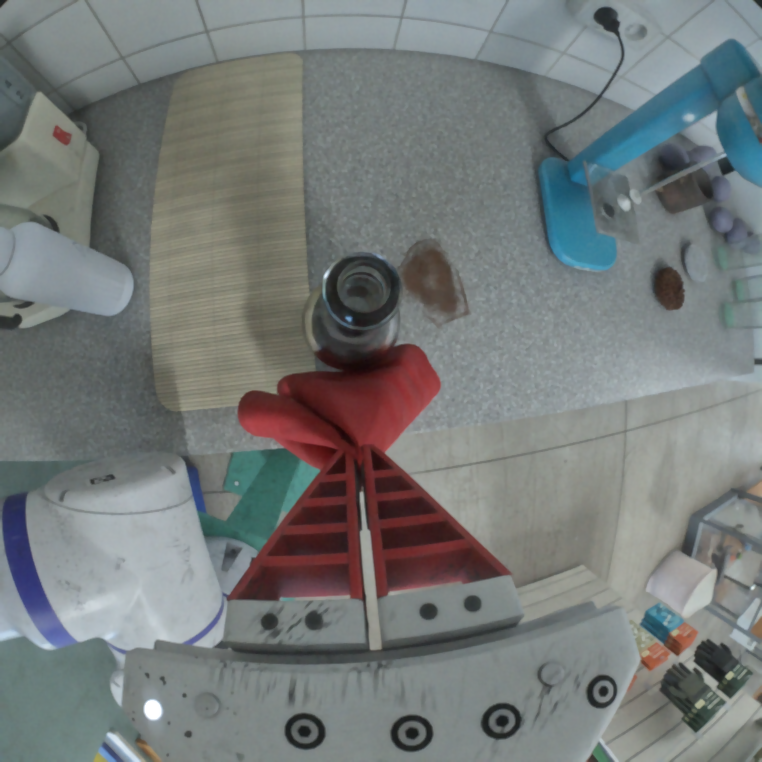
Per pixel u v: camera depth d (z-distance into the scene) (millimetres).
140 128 329
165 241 351
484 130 396
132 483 226
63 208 287
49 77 200
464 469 1390
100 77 261
